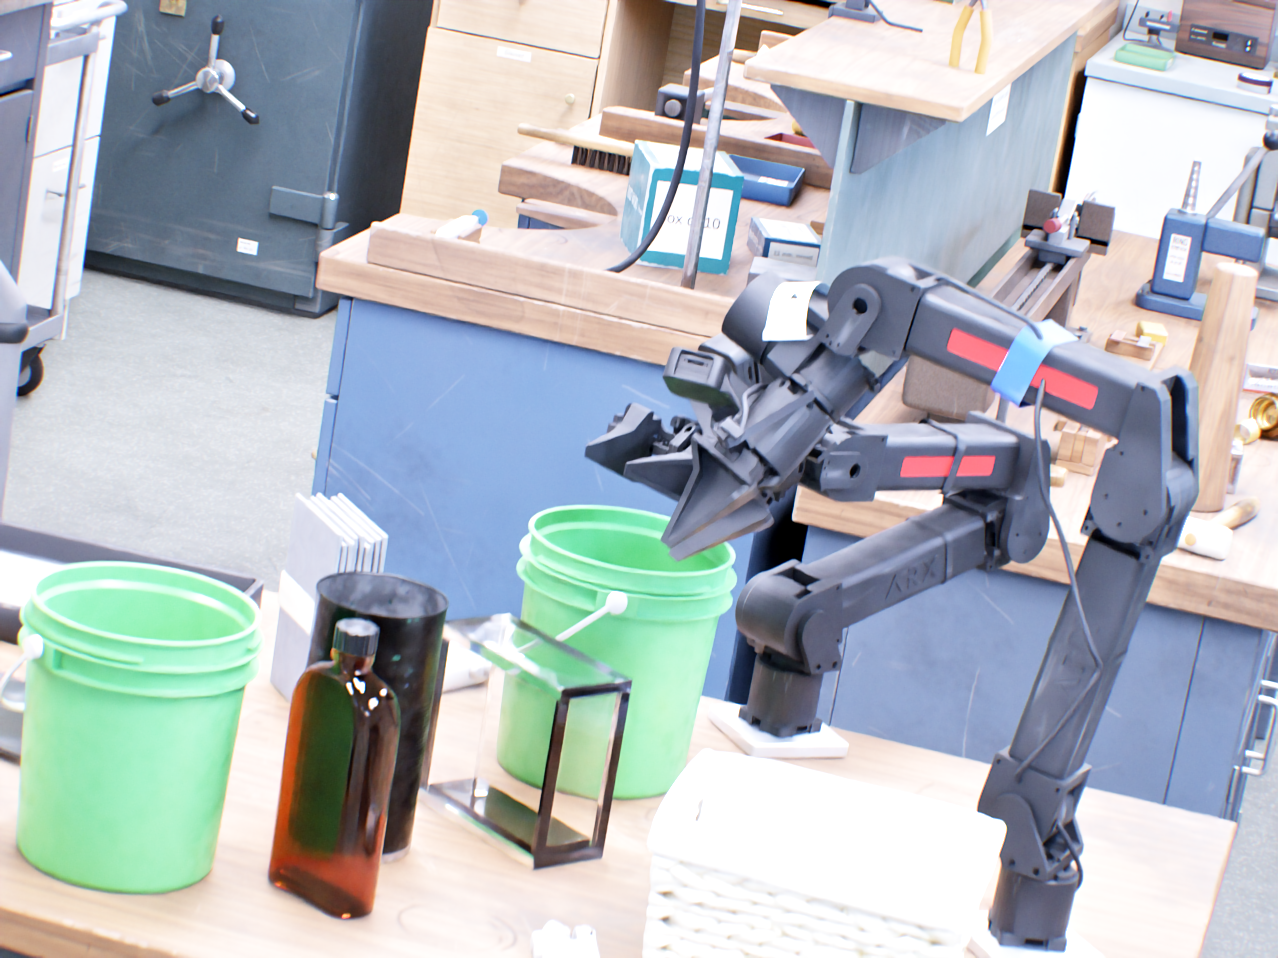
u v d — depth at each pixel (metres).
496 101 7.596
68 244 6.791
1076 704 2.631
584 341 4.202
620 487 4.244
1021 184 5.797
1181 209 5.426
